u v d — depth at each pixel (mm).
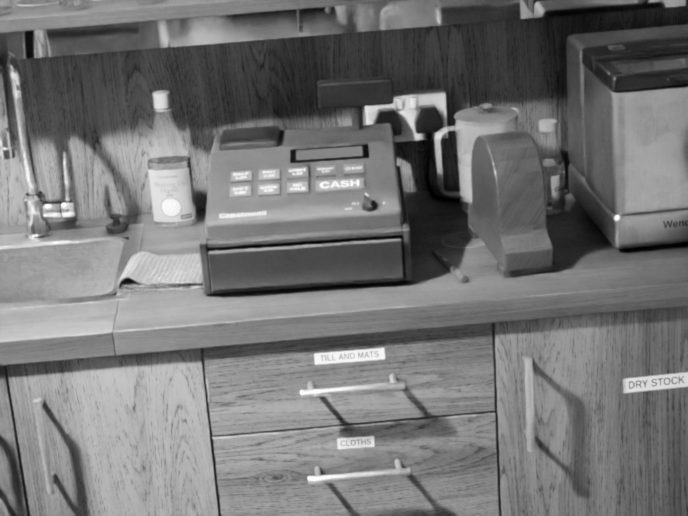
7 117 2423
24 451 2327
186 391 2309
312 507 2392
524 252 2339
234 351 2291
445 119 2725
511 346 2317
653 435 2386
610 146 2367
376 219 2336
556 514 2424
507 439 2372
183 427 2329
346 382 2320
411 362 2316
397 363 2315
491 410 2353
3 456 2327
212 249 2417
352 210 2341
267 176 2424
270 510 2389
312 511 2394
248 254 2322
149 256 2518
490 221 2403
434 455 2374
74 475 2346
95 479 2351
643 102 2328
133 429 2325
